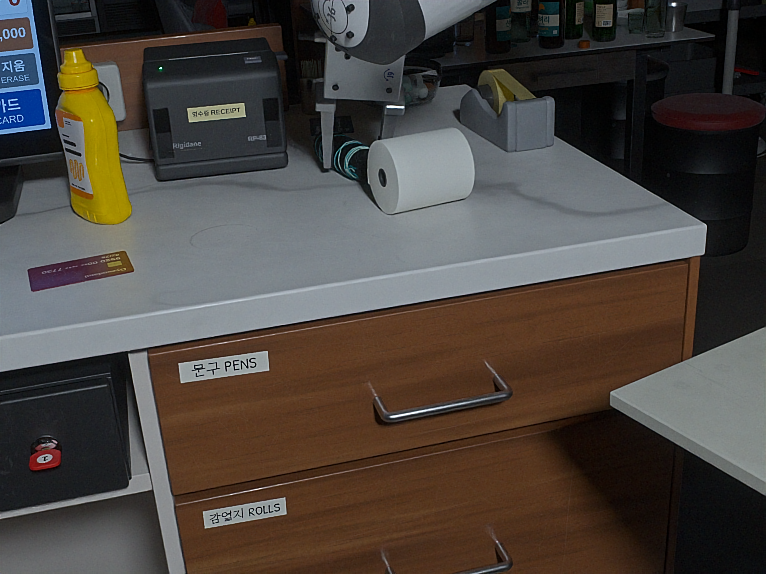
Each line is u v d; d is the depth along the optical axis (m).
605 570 0.990
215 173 1.061
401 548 0.911
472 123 1.170
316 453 0.847
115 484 0.816
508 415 0.883
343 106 1.333
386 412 0.815
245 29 1.272
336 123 1.247
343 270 0.808
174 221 0.944
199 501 0.835
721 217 3.046
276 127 1.053
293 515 0.866
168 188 1.042
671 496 0.976
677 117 2.967
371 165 0.933
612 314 0.870
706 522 1.910
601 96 3.625
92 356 0.756
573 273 0.838
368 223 0.906
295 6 3.700
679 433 0.621
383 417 0.815
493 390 0.869
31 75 0.975
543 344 0.863
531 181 0.990
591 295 0.856
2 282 0.829
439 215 0.915
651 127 3.662
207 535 0.851
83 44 1.237
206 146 1.046
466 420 0.874
